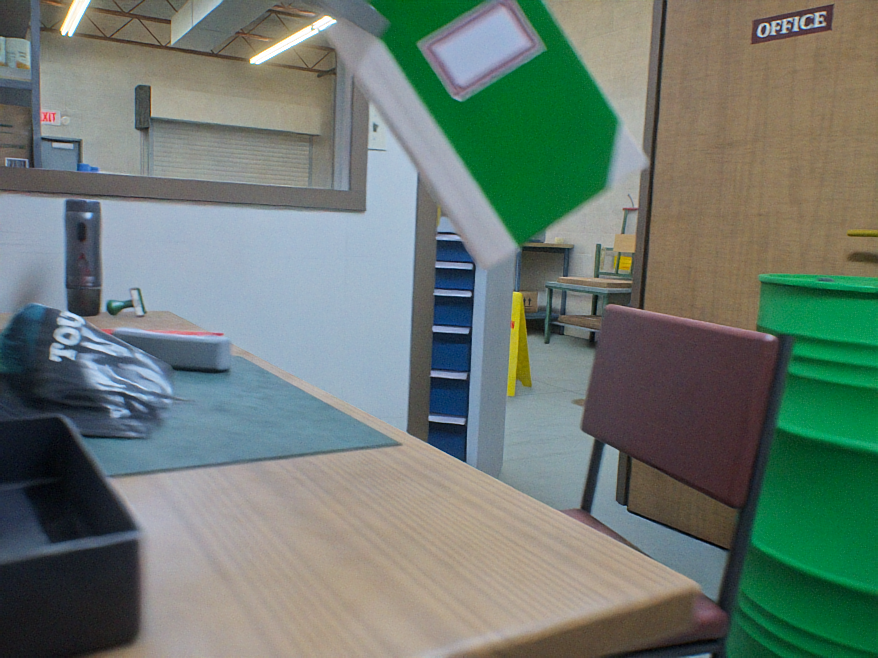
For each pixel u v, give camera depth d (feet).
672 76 8.160
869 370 4.698
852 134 6.703
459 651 1.222
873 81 6.543
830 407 4.879
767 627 5.318
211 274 6.138
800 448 5.063
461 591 1.417
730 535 7.830
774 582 5.269
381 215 6.832
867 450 4.719
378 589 1.410
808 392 5.002
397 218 6.917
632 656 3.171
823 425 4.920
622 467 9.108
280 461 2.153
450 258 8.222
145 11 34.566
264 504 1.815
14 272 5.428
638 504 8.761
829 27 6.819
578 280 21.746
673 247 8.242
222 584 1.401
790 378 5.134
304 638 1.230
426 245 7.061
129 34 35.847
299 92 40.357
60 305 5.608
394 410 7.167
